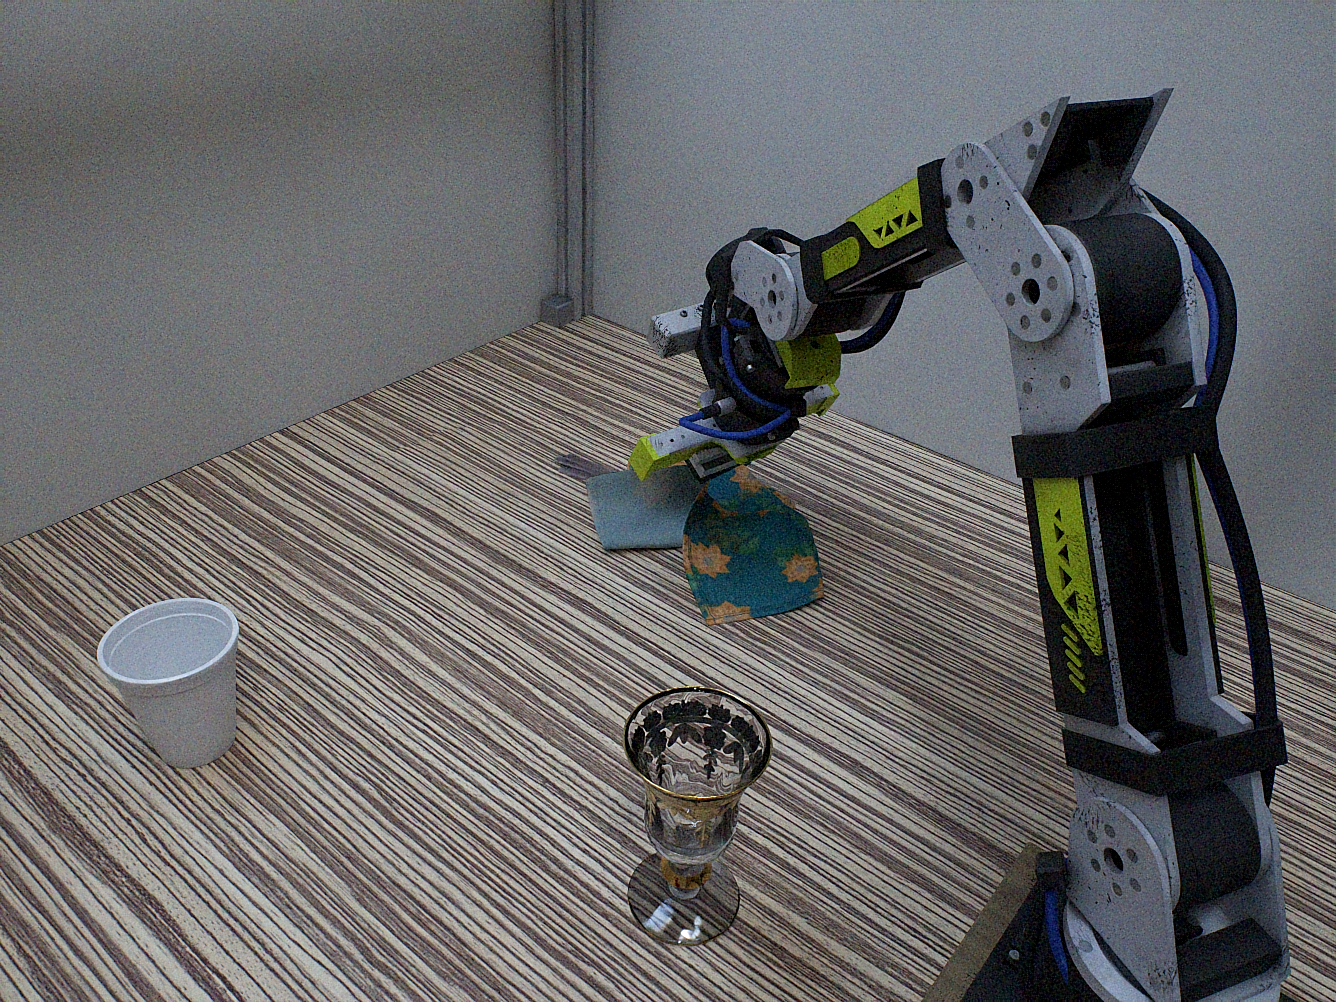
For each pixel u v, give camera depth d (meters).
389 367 1.138
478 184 1.135
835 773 0.729
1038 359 0.492
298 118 0.947
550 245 1.257
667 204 1.172
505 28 1.084
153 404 0.946
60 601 0.839
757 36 1.019
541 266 1.259
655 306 1.246
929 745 0.754
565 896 0.641
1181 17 0.795
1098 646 0.484
